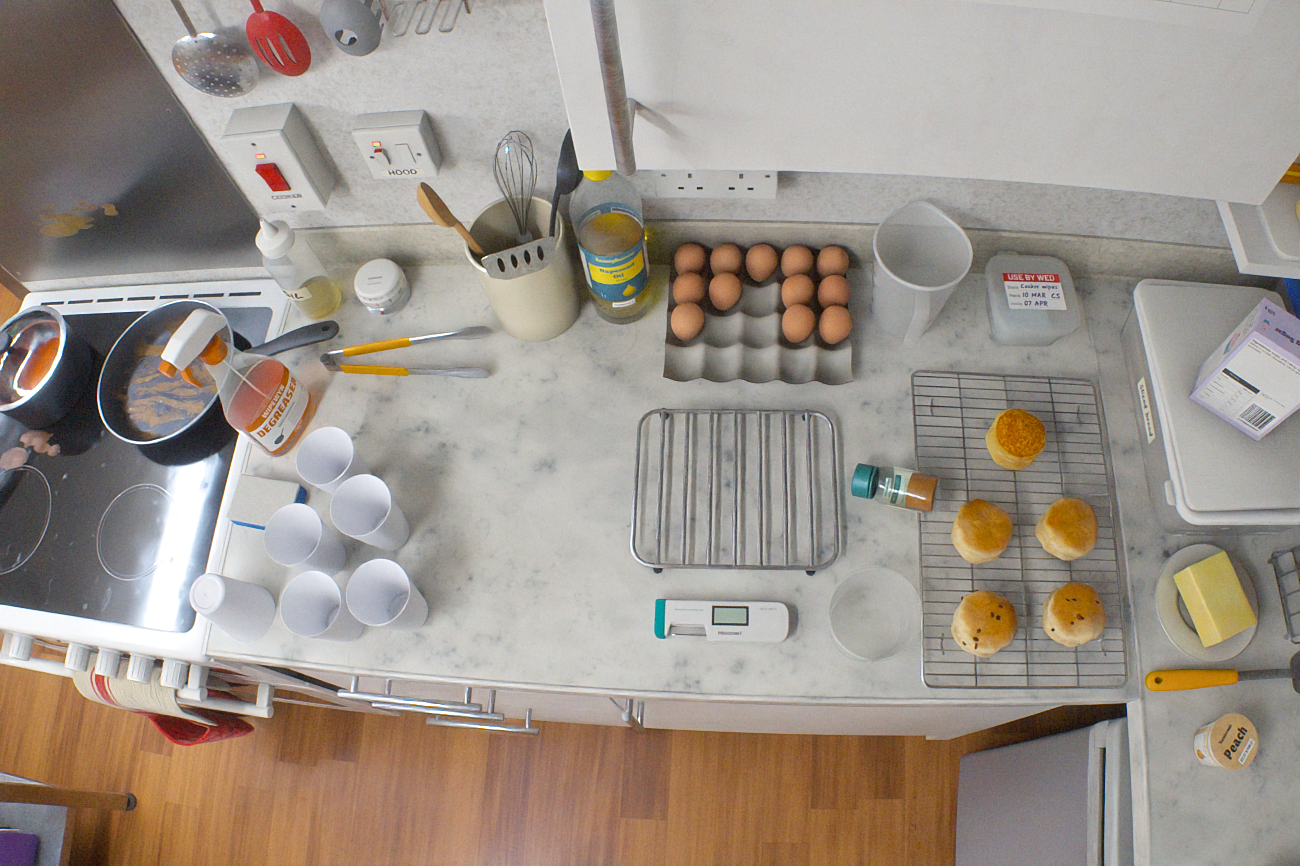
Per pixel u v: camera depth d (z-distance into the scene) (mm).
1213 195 519
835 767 1712
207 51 795
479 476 1069
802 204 1062
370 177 1053
